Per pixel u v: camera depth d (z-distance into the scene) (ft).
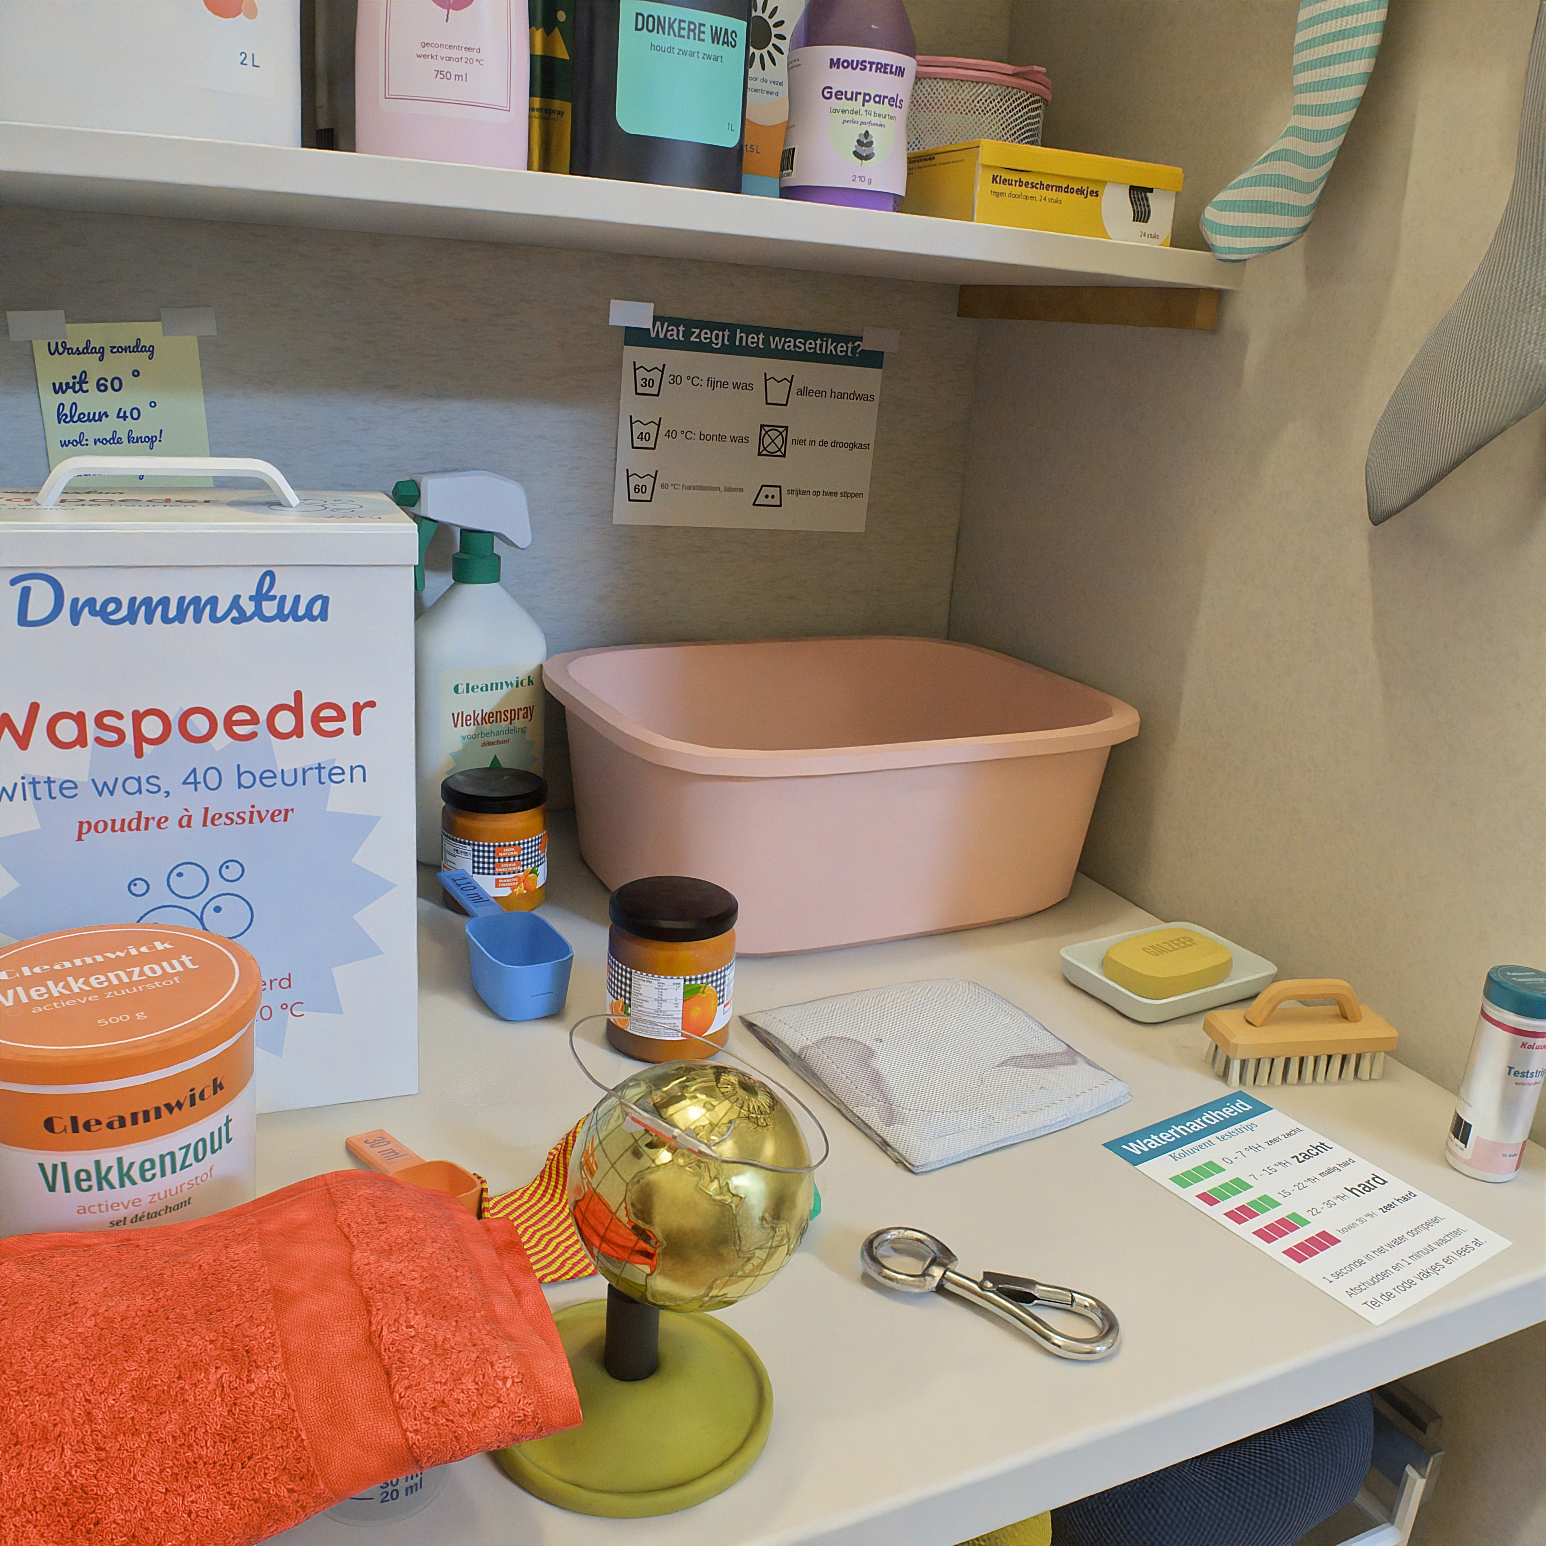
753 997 2.565
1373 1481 2.654
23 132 1.785
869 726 3.563
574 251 3.098
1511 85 2.189
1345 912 2.640
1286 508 2.701
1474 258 2.281
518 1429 1.247
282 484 1.959
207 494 2.043
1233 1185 2.073
